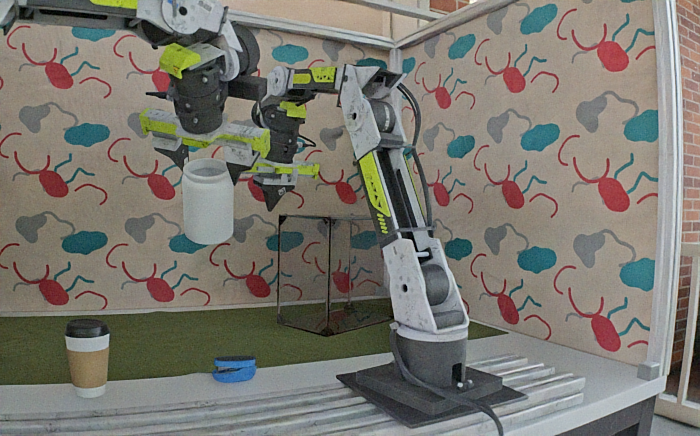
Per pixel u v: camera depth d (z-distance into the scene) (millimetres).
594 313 944
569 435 686
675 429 2001
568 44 1005
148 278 1277
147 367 823
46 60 1146
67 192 1182
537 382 686
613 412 736
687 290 2813
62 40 1161
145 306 1274
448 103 1368
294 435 520
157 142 694
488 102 1228
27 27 1120
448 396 572
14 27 1105
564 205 1020
